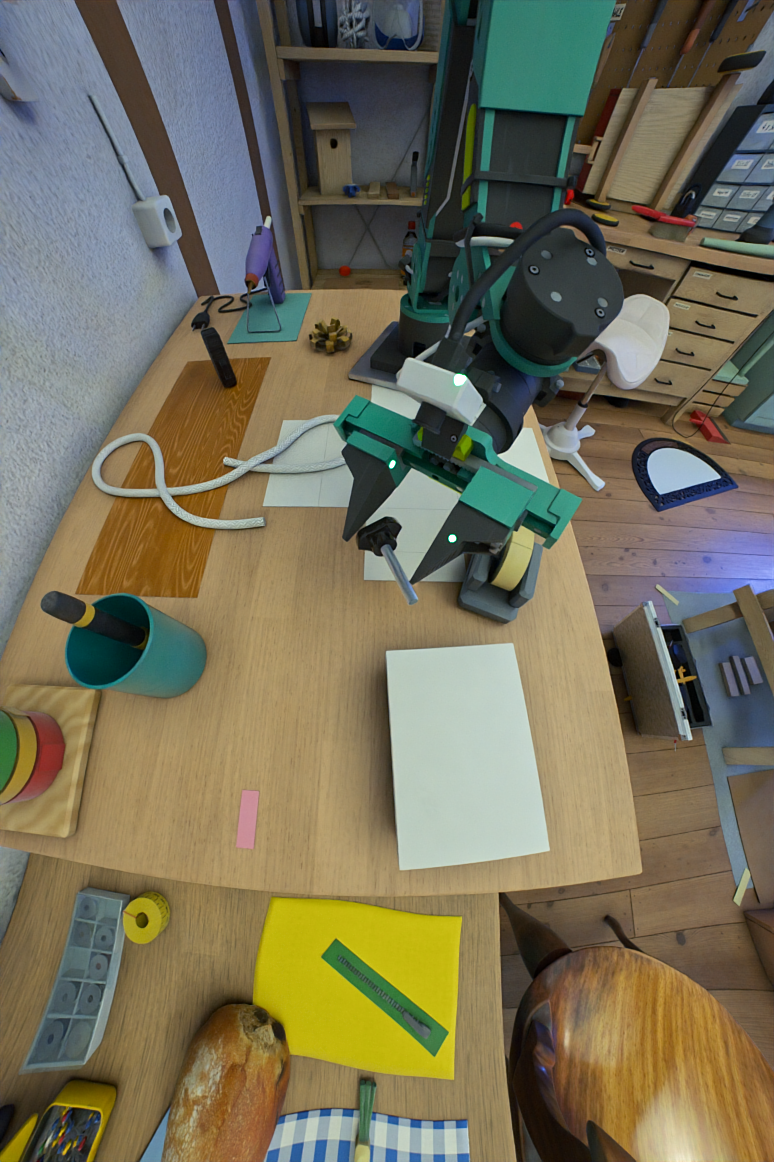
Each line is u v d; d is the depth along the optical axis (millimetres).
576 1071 408
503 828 200
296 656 303
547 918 809
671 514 1458
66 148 316
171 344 540
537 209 181
